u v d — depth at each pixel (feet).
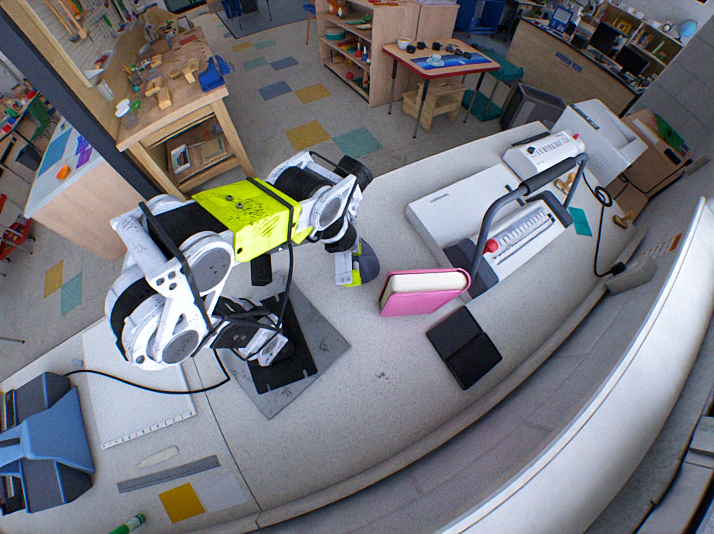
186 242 0.477
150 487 1.163
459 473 0.969
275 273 1.831
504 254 1.517
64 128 3.698
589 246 1.887
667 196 2.269
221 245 0.524
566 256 1.850
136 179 3.866
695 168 1.935
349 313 1.712
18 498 0.876
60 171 2.935
